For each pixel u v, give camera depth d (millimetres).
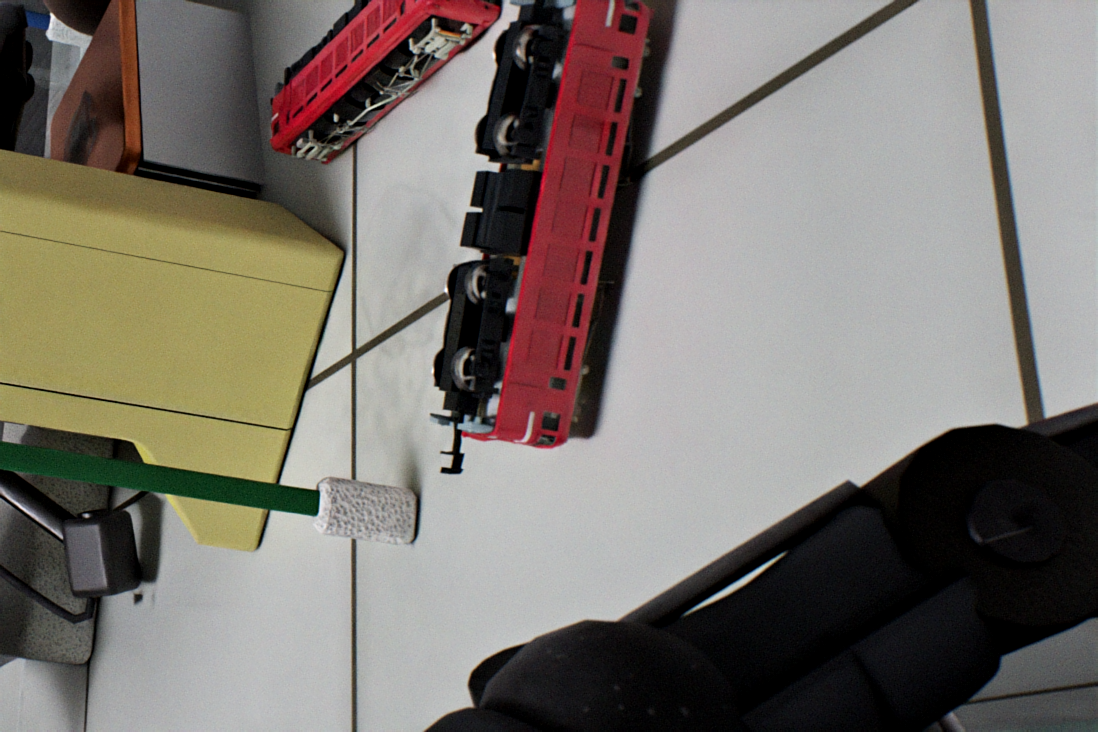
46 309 456
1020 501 120
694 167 332
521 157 354
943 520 120
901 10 289
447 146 427
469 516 387
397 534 405
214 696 505
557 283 341
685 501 318
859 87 294
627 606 328
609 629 118
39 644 606
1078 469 121
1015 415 253
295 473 478
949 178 272
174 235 457
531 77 340
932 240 273
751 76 321
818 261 296
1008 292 258
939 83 278
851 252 289
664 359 330
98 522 557
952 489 120
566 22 344
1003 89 266
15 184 448
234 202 499
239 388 474
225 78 555
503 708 118
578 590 344
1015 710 307
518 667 119
